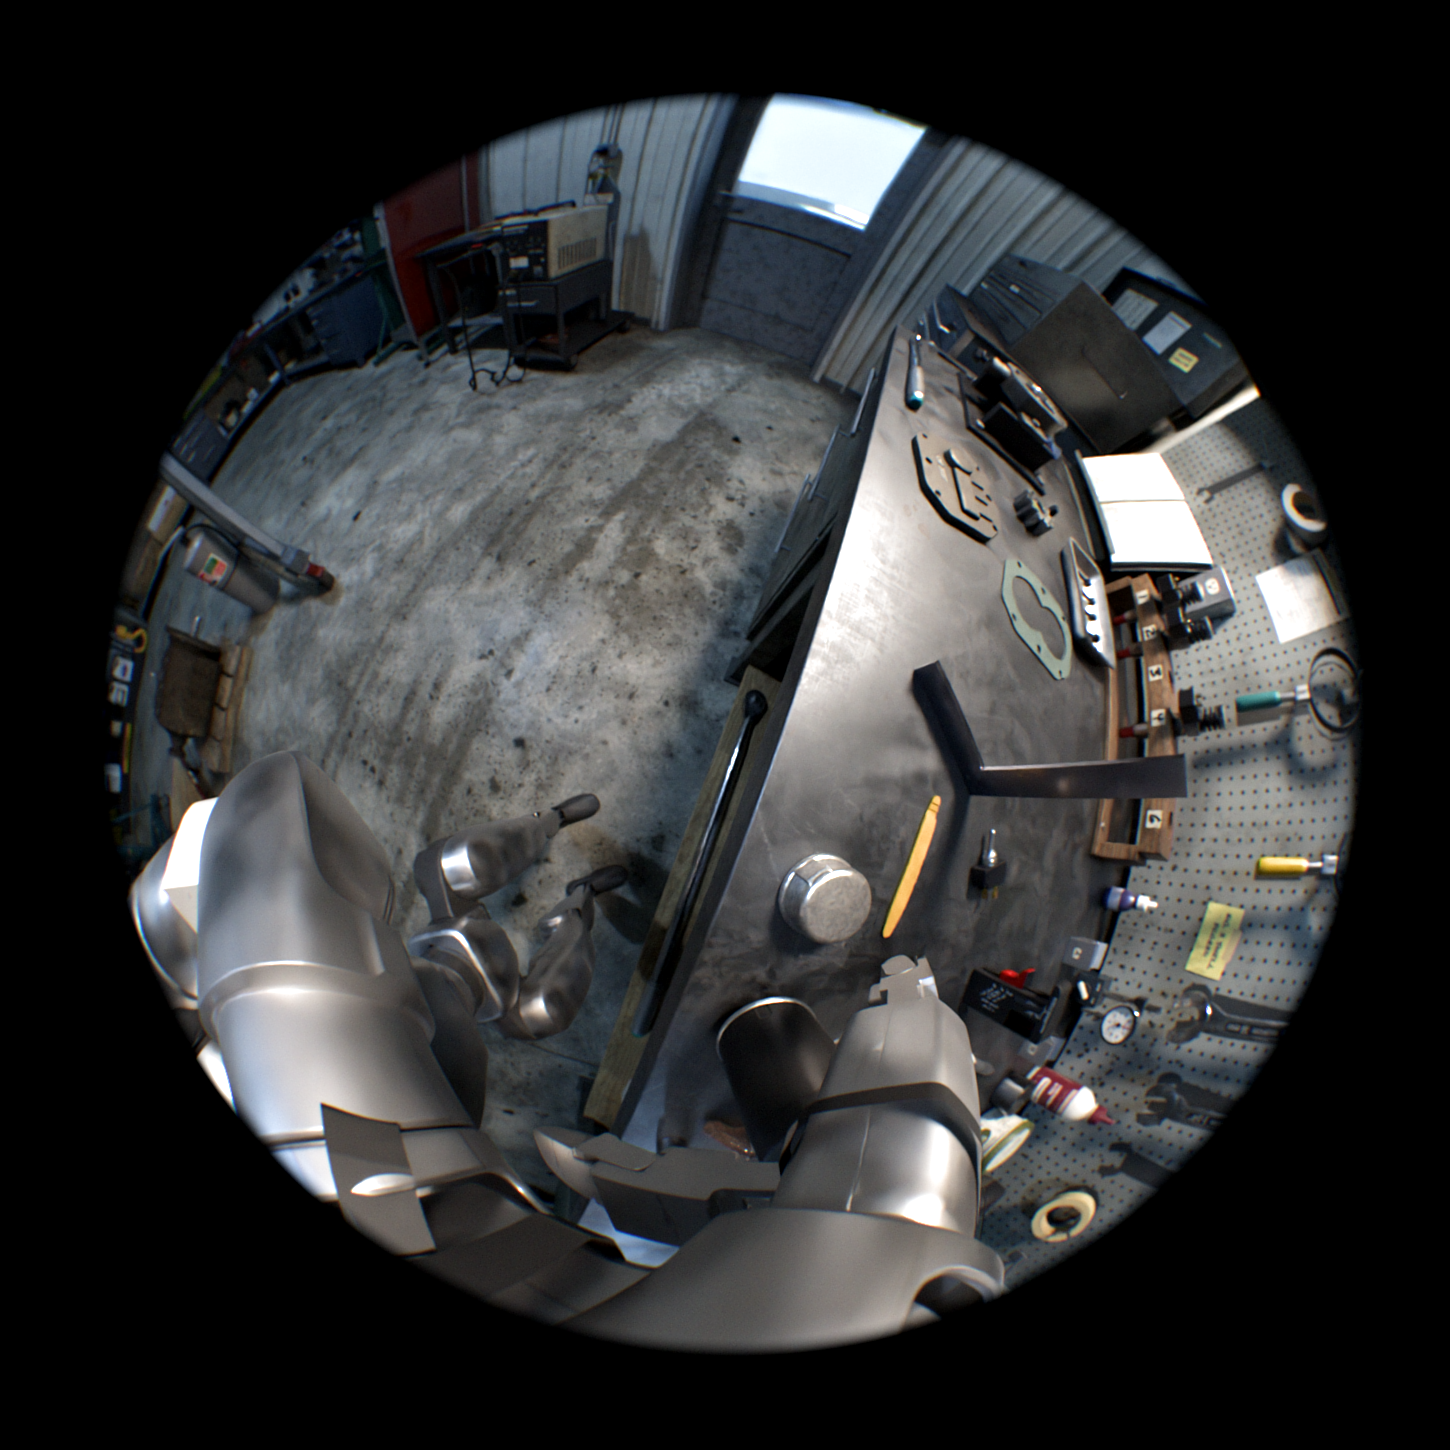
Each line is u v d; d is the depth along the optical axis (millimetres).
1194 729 236
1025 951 298
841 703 270
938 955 267
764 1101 125
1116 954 310
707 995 220
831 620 278
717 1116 202
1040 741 329
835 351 1318
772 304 1194
